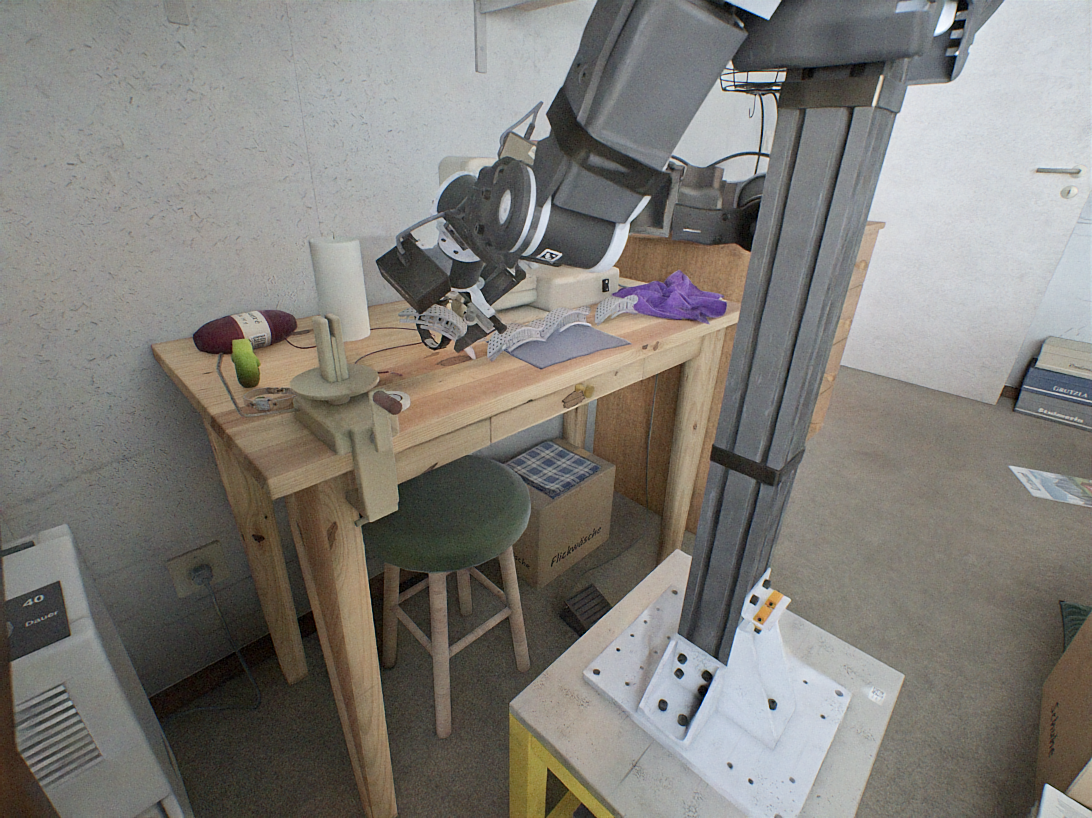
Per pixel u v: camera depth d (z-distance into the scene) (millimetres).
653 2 243
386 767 823
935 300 2561
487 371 740
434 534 842
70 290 736
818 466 1967
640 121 286
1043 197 2196
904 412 2426
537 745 570
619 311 971
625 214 337
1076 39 2012
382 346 821
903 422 2330
